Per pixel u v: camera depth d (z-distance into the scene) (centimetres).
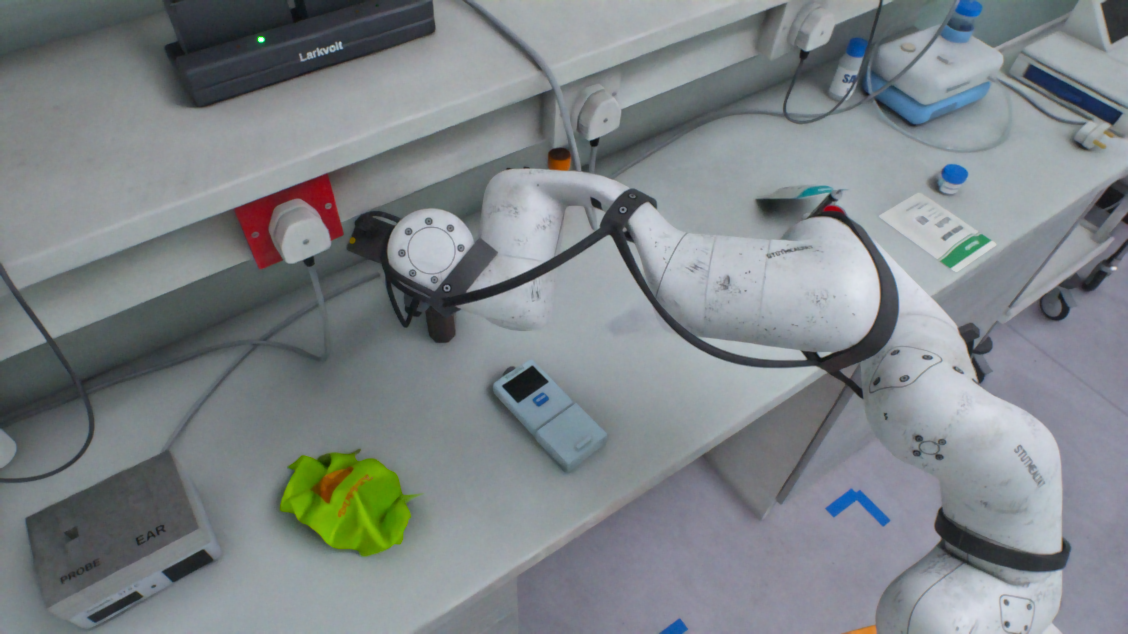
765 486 170.2
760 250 55.4
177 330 98.3
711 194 120.6
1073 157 128.9
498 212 61.8
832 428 141.7
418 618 76.8
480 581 79.5
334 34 64.0
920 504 182.4
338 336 100.5
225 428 91.0
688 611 164.9
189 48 61.8
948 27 132.3
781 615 164.6
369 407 93.3
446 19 72.0
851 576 170.6
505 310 61.6
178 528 73.9
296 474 82.7
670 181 122.5
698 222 116.3
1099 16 158.1
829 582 169.6
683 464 91.3
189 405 93.0
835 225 59.2
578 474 87.8
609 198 58.7
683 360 98.9
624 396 95.1
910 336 58.3
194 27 60.9
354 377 96.2
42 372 90.4
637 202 58.3
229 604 77.4
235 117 61.3
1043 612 56.8
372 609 77.4
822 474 172.5
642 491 89.0
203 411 92.5
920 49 131.2
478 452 89.5
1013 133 133.0
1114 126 151.6
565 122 67.5
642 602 166.1
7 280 49.8
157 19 71.3
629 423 92.5
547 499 85.7
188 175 56.5
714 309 55.6
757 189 121.6
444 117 63.6
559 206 63.0
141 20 71.2
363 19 64.7
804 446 150.5
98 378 95.4
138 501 77.4
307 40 62.9
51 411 92.1
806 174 124.4
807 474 160.5
